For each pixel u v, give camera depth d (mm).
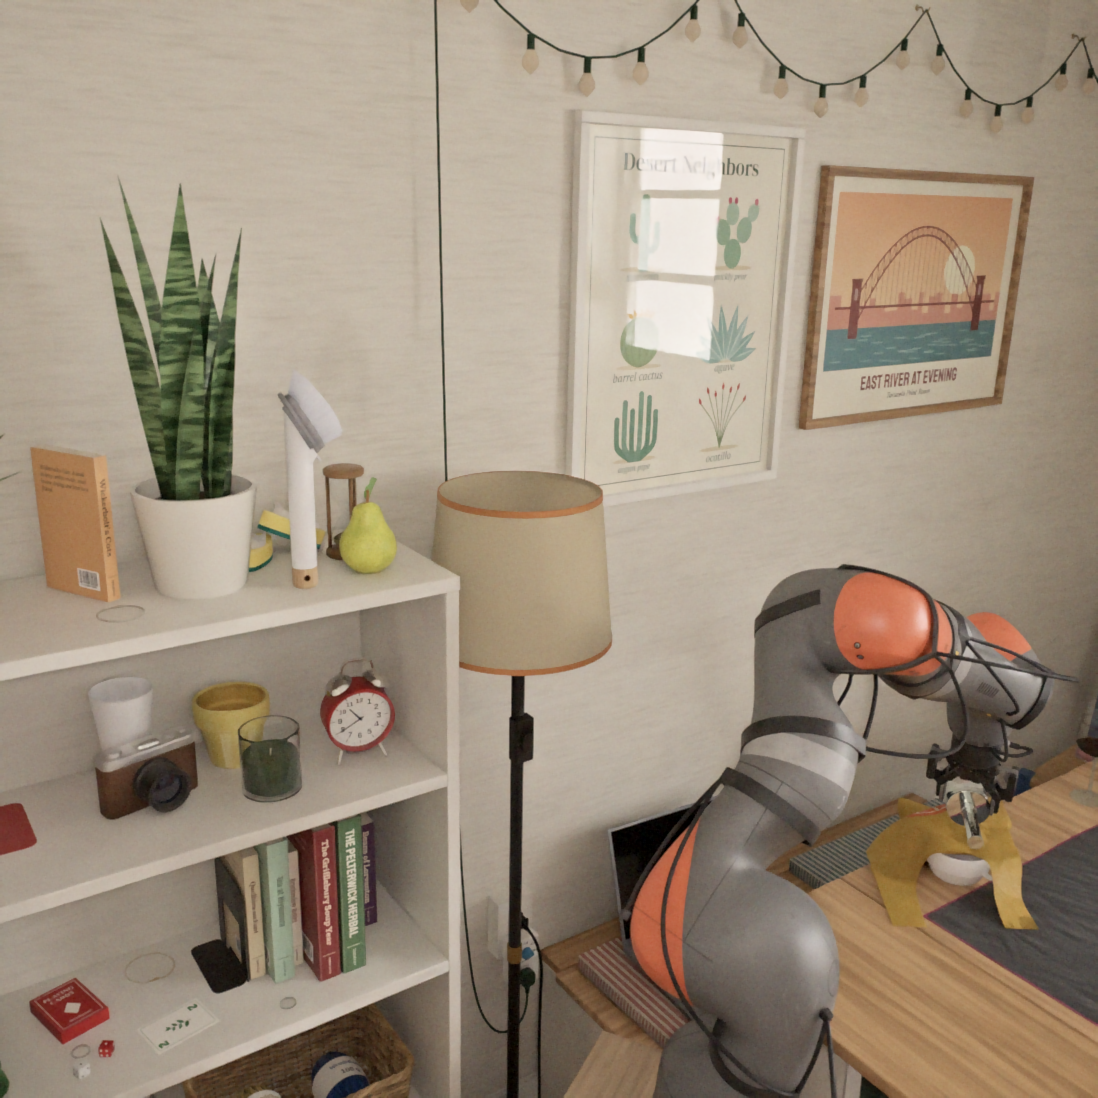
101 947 1601
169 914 1650
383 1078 1792
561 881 2130
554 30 1653
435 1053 1722
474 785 1943
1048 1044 1503
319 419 1336
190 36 1370
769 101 1925
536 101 1666
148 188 1387
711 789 1325
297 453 1340
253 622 1303
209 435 1309
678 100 1814
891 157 2134
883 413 2286
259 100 1436
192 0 1360
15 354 1350
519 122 1659
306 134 1482
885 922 1753
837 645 1347
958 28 2148
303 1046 1809
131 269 1400
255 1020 1498
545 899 2118
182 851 1337
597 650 1594
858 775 2609
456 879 1593
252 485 1372
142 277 1302
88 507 1305
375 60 1510
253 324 1508
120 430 1444
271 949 1553
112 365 1417
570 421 1841
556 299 1778
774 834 1278
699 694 2217
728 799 1297
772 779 1280
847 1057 1488
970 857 1911
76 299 1373
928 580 2567
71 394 1398
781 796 1272
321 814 1432
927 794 2806
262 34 1417
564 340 1808
